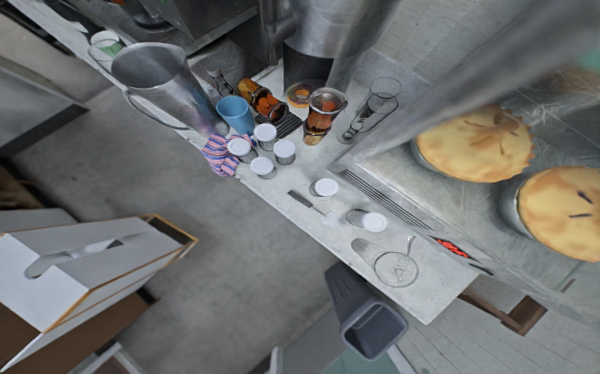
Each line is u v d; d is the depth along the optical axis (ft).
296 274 3.660
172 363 3.366
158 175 4.052
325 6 0.542
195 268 3.681
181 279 3.641
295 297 3.580
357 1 0.522
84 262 1.946
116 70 0.708
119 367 3.353
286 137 1.330
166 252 2.831
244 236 3.801
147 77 0.836
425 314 1.109
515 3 0.668
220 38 1.498
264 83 1.417
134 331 3.465
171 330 3.469
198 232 3.816
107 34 1.287
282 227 3.837
